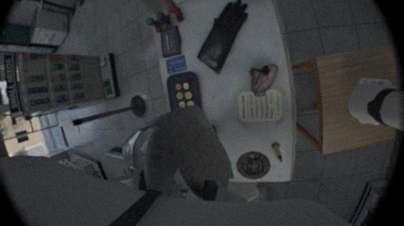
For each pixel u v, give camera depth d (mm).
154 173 85
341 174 953
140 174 91
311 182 1105
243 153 433
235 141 437
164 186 85
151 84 1664
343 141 368
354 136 346
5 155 2197
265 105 378
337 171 971
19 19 1686
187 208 53
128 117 1966
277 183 1265
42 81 1014
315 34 886
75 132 3203
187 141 125
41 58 1042
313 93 994
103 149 2564
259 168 417
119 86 1927
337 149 382
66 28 2427
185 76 456
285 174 385
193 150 126
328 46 858
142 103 1751
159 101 1662
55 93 1206
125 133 2081
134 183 83
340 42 801
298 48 977
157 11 418
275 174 400
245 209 57
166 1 388
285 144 372
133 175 86
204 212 52
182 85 468
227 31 359
